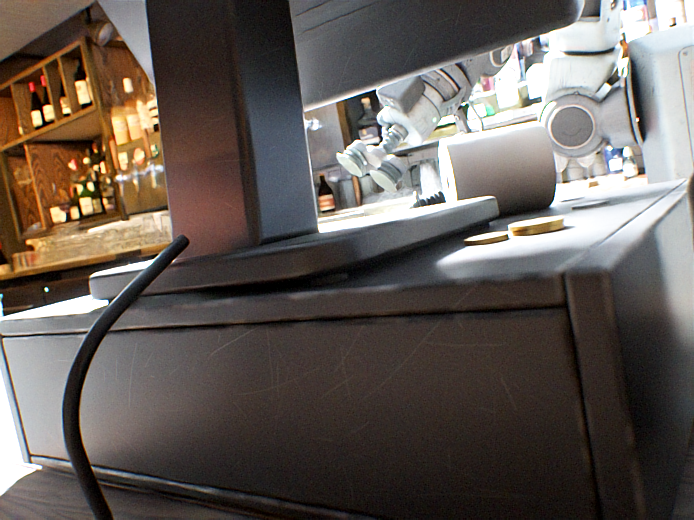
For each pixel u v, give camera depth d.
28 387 0.389
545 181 0.451
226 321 0.271
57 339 0.358
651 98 0.784
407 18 0.369
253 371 0.266
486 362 0.201
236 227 0.301
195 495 0.307
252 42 0.306
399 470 0.230
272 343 0.256
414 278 0.222
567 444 0.190
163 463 0.318
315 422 0.250
